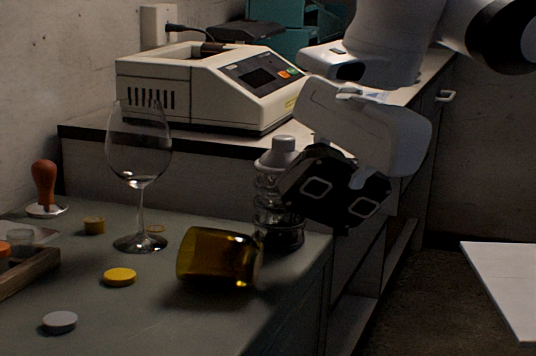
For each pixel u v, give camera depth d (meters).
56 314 0.788
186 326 0.791
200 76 1.124
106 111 1.292
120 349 0.743
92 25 1.259
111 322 0.794
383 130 0.800
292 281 0.904
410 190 2.404
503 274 1.137
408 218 2.427
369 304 1.836
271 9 1.699
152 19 1.398
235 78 1.137
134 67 1.154
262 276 0.915
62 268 0.920
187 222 1.083
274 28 1.601
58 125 1.191
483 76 2.254
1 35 1.050
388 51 0.777
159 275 0.909
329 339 1.668
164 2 1.484
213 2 1.704
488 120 2.298
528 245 1.252
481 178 2.374
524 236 2.401
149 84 1.157
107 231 1.041
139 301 0.842
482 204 2.405
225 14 1.781
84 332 0.773
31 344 0.747
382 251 1.808
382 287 1.930
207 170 1.141
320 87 0.884
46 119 1.185
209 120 1.147
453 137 2.353
